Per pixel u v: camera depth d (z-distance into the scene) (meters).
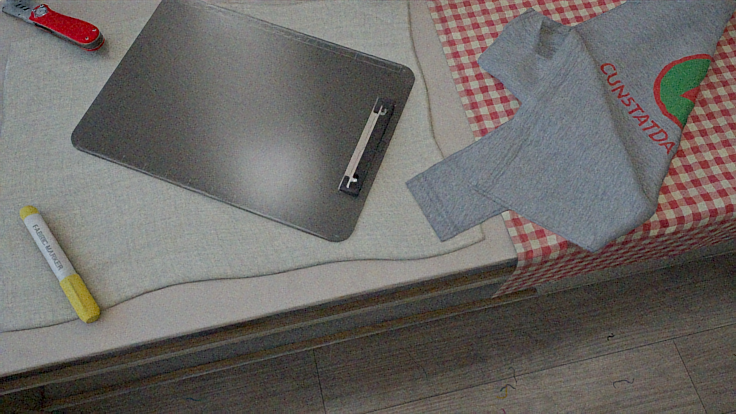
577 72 0.600
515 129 0.589
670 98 0.599
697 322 1.361
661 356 1.327
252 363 1.308
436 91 0.615
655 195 0.550
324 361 1.312
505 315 1.361
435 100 0.611
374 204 0.559
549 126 0.580
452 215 0.552
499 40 0.639
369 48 0.637
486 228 0.551
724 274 1.410
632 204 0.538
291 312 1.022
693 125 0.599
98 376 1.206
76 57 0.625
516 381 1.299
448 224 0.548
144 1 0.660
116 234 0.542
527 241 0.542
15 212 0.550
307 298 0.520
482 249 0.542
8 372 0.493
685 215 0.555
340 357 1.316
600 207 0.548
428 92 0.615
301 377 1.297
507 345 1.332
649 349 1.333
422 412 1.270
